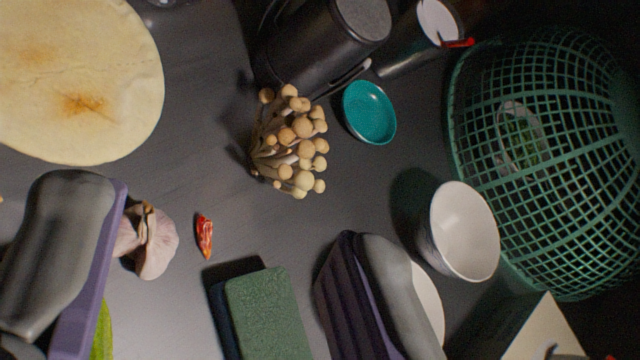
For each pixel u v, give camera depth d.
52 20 0.476
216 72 0.572
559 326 0.675
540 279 0.795
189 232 0.502
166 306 0.470
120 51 0.504
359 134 0.637
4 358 0.058
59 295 0.068
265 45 0.585
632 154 0.701
